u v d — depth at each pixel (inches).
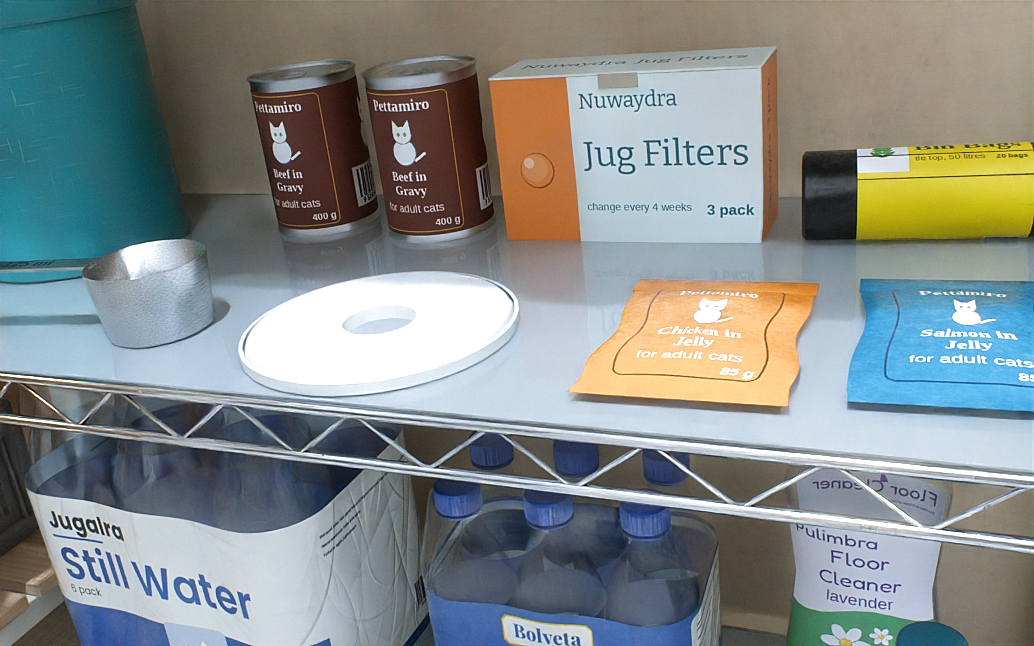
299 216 28.69
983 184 21.93
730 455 16.06
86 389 21.24
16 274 27.59
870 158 22.84
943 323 18.26
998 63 24.91
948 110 25.75
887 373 17.07
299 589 27.87
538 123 25.02
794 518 16.08
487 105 30.46
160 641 30.67
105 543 29.98
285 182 28.42
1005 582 30.30
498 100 25.14
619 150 24.58
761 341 18.57
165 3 33.32
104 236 27.54
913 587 25.87
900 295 19.90
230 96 33.82
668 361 18.22
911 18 25.23
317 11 31.35
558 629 26.83
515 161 25.64
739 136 23.41
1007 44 24.67
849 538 25.71
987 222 22.21
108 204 27.39
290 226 29.01
